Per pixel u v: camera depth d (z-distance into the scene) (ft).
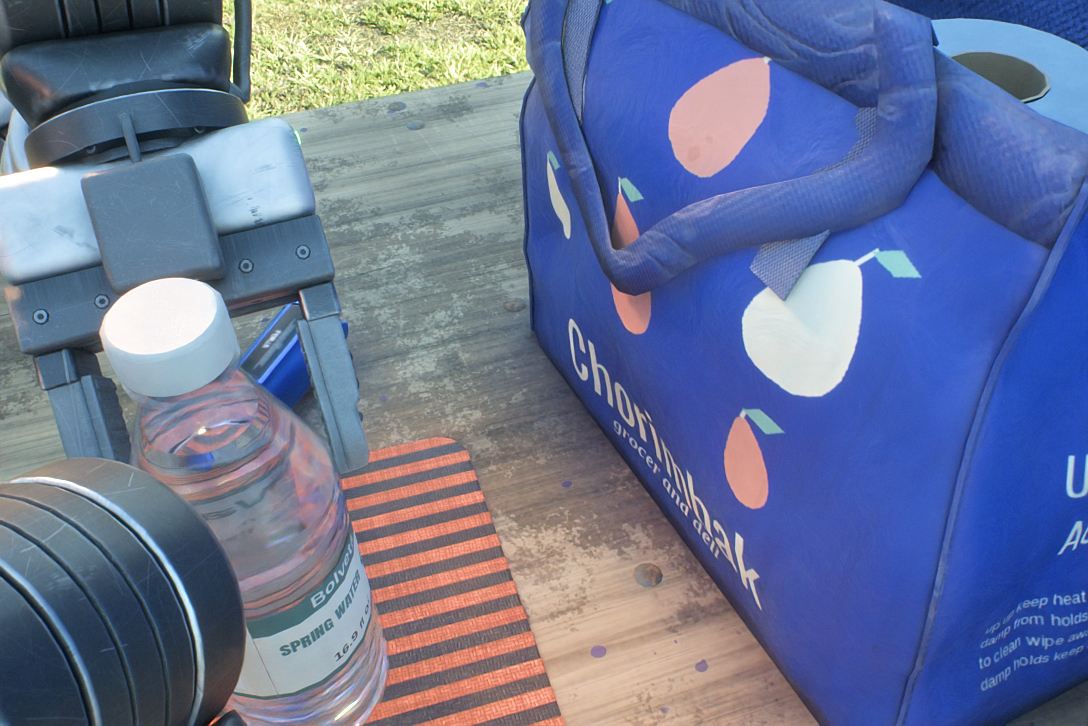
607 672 1.705
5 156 1.735
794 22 1.311
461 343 2.274
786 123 1.346
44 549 0.642
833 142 1.293
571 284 1.896
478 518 1.926
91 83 1.056
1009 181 1.086
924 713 1.447
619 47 1.528
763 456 1.471
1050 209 1.041
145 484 0.737
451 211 2.624
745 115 1.384
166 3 1.106
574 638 1.751
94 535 0.671
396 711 1.654
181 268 1.004
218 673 0.727
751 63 1.359
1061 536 1.394
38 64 1.056
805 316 1.322
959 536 1.244
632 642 1.744
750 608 1.703
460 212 2.620
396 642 1.743
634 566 1.853
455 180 2.721
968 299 1.143
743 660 1.718
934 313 1.177
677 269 1.458
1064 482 1.348
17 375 2.218
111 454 1.075
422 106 2.990
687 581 1.829
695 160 1.437
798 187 1.274
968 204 1.137
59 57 1.062
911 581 1.294
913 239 1.207
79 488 0.709
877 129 1.209
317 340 1.118
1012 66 1.406
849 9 1.254
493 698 1.669
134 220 0.997
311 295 1.115
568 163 1.726
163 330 0.888
